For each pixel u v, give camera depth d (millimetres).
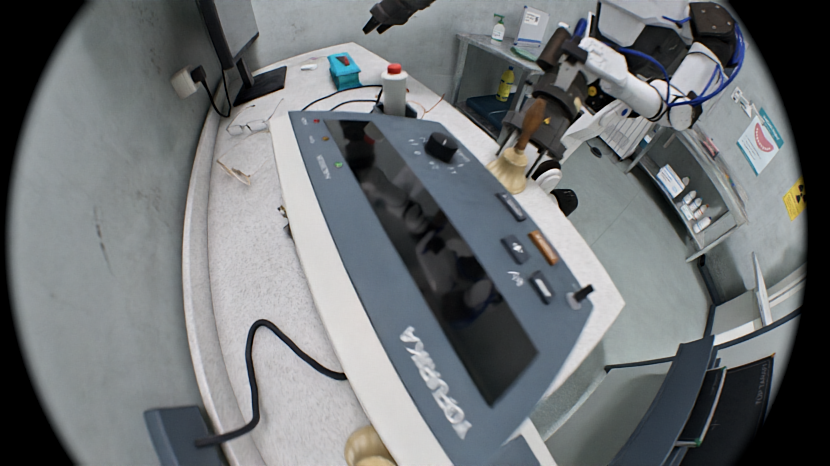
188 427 101
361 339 129
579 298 213
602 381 778
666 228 1370
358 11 687
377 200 194
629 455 219
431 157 284
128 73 114
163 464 54
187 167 317
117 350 80
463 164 308
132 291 129
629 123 1445
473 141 424
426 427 104
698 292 1032
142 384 92
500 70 1322
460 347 139
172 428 83
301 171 192
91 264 77
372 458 148
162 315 165
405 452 96
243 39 391
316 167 194
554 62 260
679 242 1301
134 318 119
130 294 124
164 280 191
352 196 188
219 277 275
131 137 152
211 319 235
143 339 121
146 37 126
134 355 99
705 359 216
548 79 273
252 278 278
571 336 184
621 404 526
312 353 239
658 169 1461
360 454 160
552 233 328
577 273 295
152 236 188
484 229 230
